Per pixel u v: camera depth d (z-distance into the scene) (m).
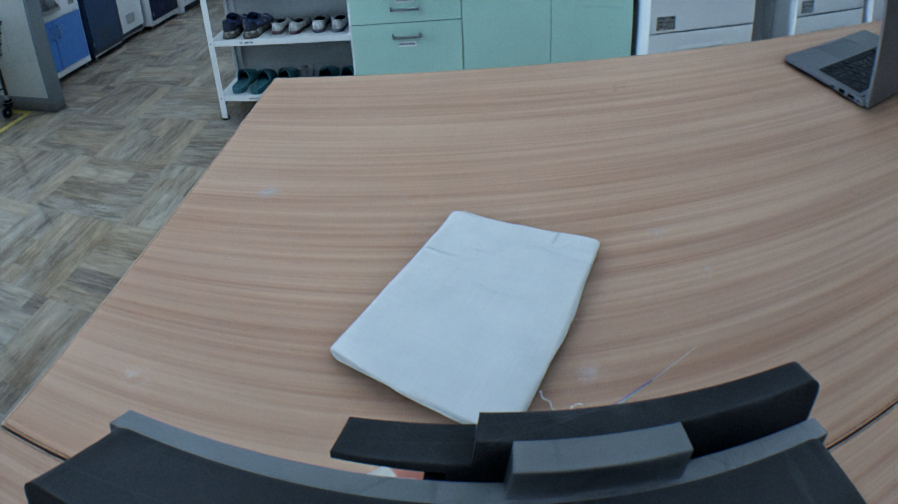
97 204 1.891
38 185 2.075
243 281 0.422
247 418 0.269
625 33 1.653
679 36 1.484
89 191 1.998
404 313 0.327
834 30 0.521
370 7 1.973
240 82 2.613
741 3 1.353
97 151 2.374
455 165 0.550
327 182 0.570
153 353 0.339
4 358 1.057
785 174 0.312
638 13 1.627
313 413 0.267
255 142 0.699
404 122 0.682
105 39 4.050
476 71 0.803
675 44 1.497
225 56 3.618
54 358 1.076
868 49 0.395
